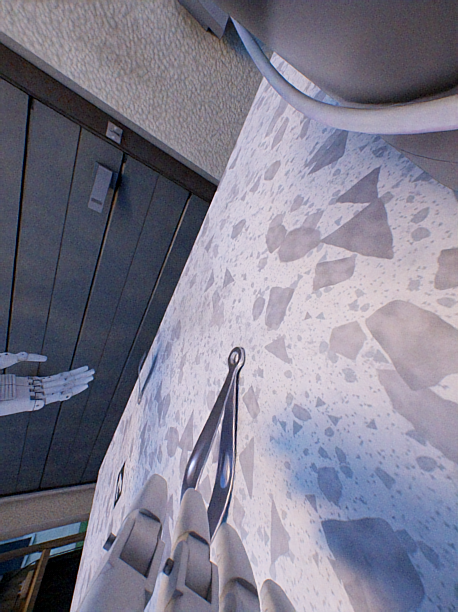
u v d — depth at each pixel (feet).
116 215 2.486
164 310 3.363
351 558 0.285
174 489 0.776
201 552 0.220
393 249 0.347
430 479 0.244
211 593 0.186
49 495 4.812
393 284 0.332
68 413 3.835
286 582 0.349
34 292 2.632
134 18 1.473
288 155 0.730
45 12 1.353
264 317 0.594
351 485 0.307
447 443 0.240
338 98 0.208
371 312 0.349
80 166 2.167
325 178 0.535
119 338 3.364
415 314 0.297
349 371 0.353
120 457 1.758
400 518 0.256
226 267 0.931
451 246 0.284
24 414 3.536
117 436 2.179
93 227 2.475
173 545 0.228
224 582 0.218
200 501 0.296
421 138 0.190
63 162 2.112
